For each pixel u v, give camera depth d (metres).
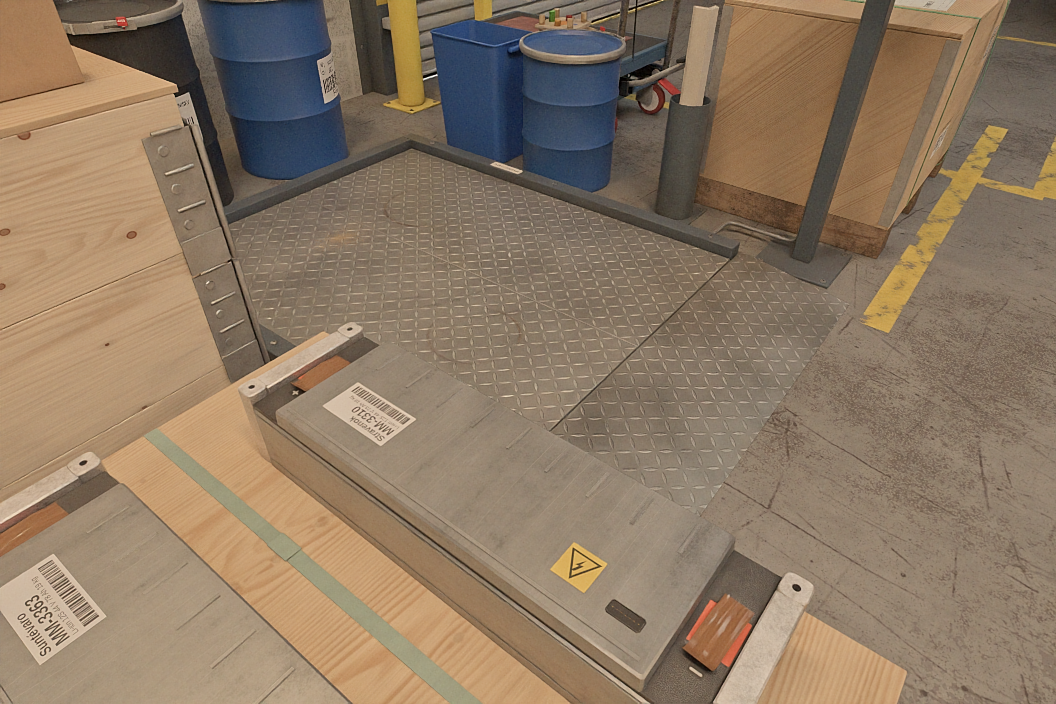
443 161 2.339
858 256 1.946
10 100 0.746
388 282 1.729
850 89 1.607
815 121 1.848
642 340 1.548
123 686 0.442
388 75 2.976
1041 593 1.100
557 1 3.757
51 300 0.781
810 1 1.815
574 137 2.114
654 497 0.569
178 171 0.835
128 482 0.712
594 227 1.973
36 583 0.499
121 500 0.561
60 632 0.470
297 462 0.673
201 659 0.456
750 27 1.831
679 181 2.021
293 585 0.619
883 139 1.765
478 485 0.577
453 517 0.551
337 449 0.608
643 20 4.198
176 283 0.897
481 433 0.626
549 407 1.369
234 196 2.209
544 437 0.623
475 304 1.655
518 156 2.494
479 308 1.642
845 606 1.078
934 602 1.085
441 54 2.290
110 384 0.879
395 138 2.620
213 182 0.873
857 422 1.408
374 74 2.999
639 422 1.357
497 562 0.518
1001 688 0.978
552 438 0.622
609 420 1.351
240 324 1.002
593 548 0.529
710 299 1.687
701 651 0.479
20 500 0.569
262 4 1.976
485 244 1.888
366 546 0.653
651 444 1.320
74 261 0.784
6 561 0.514
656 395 1.419
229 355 1.005
